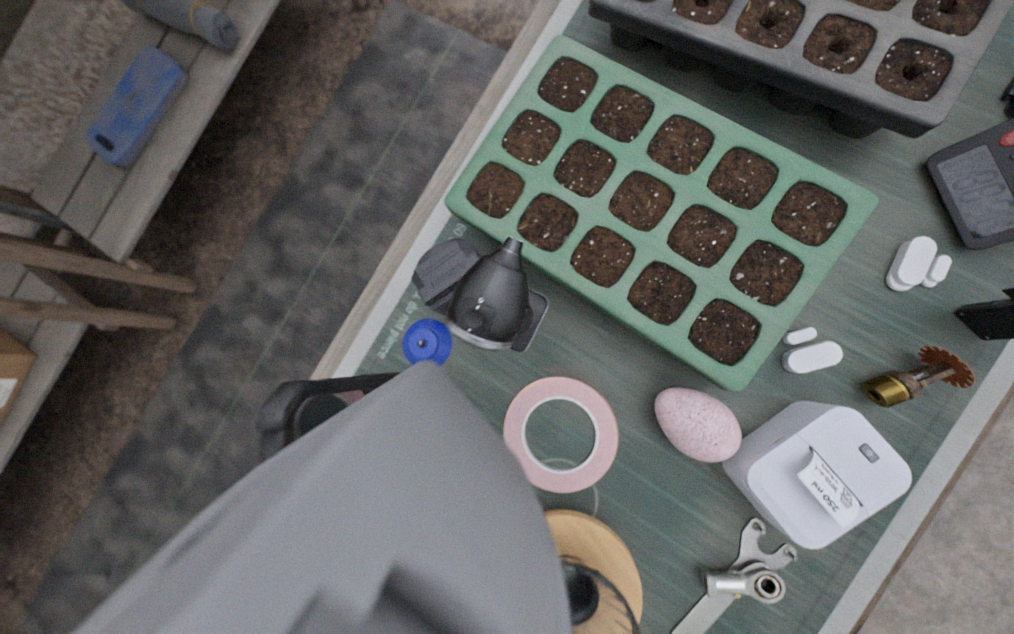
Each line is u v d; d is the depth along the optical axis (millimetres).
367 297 443
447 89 1299
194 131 1169
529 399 369
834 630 321
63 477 1444
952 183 317
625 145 316
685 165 309
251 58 1450
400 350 400
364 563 55
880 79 291
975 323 311
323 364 446
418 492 69
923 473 320
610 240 315
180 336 1406
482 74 1282
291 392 177
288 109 1405
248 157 1417
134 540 1366
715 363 292
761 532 320
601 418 356
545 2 435
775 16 309
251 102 1434
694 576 338
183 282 1347
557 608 87
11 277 1245
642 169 313
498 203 333
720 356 294
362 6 1369
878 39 291
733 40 308
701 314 300
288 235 1358
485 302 193
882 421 324
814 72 296
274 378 1324
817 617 321
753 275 295
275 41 1437
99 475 1418
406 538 62
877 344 329
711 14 315
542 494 365
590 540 326
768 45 307
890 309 329
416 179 1293
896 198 335
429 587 67
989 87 330
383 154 1320
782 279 291
